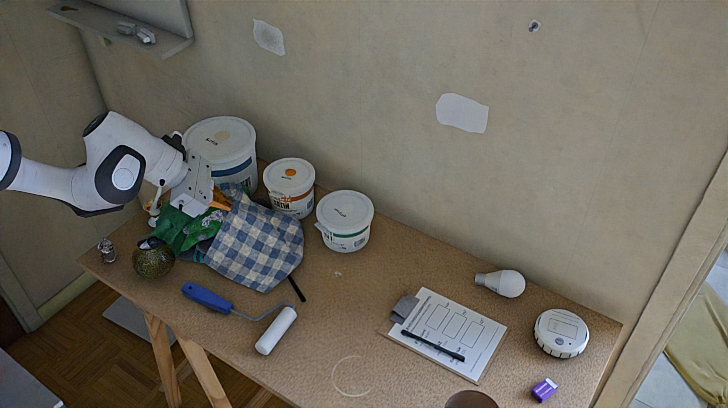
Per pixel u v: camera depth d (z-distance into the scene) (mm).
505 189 1261
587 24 960
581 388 1153
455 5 1073
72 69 1897
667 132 990
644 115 995
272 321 1271
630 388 1400
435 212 1426
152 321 1501
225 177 1460
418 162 1360
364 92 1326
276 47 1400
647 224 1115
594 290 1286
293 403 1141
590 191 1143
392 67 1239
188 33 1531
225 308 1271
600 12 937
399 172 1415
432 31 1133
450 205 1383
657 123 990
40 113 1863
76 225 2147
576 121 1073
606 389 1436
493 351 1210
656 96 965
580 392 1147
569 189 1168
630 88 981
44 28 1770
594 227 1188
